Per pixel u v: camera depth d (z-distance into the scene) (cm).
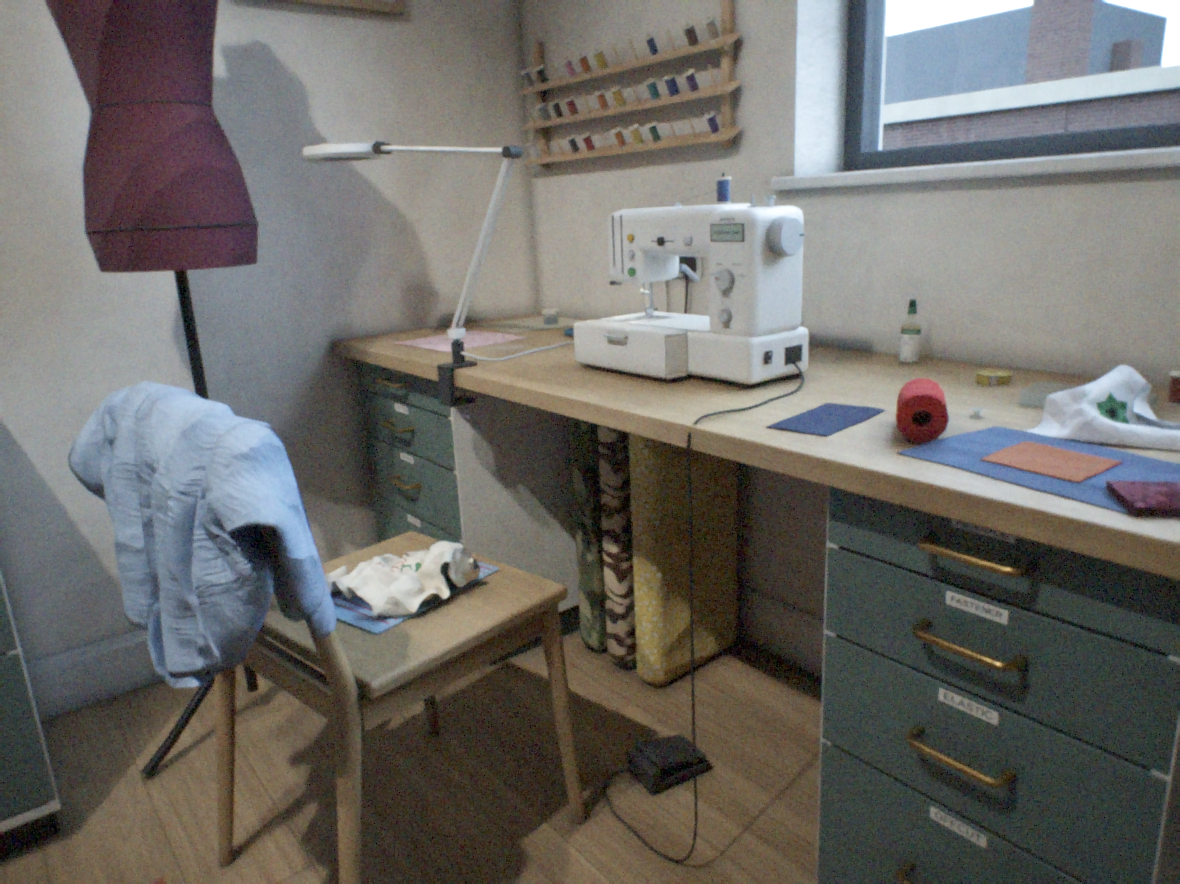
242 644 96.5
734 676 193.2
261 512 88.9
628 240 152.4
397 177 218.6
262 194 198.9
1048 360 138.8
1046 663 87.0
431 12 216.1
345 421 222.0
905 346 149.3
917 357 149.6
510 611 129.6
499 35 229.0
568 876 137.5
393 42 211.4
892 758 105.4
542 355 178.1
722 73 177.8
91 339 182.7
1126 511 77.5
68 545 187.2
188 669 102.9
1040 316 138.4
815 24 166.5
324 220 209.0
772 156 174.4
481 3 224.1
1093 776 85.5
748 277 131.2
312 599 99.9
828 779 114.9
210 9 146.0
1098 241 129.4
